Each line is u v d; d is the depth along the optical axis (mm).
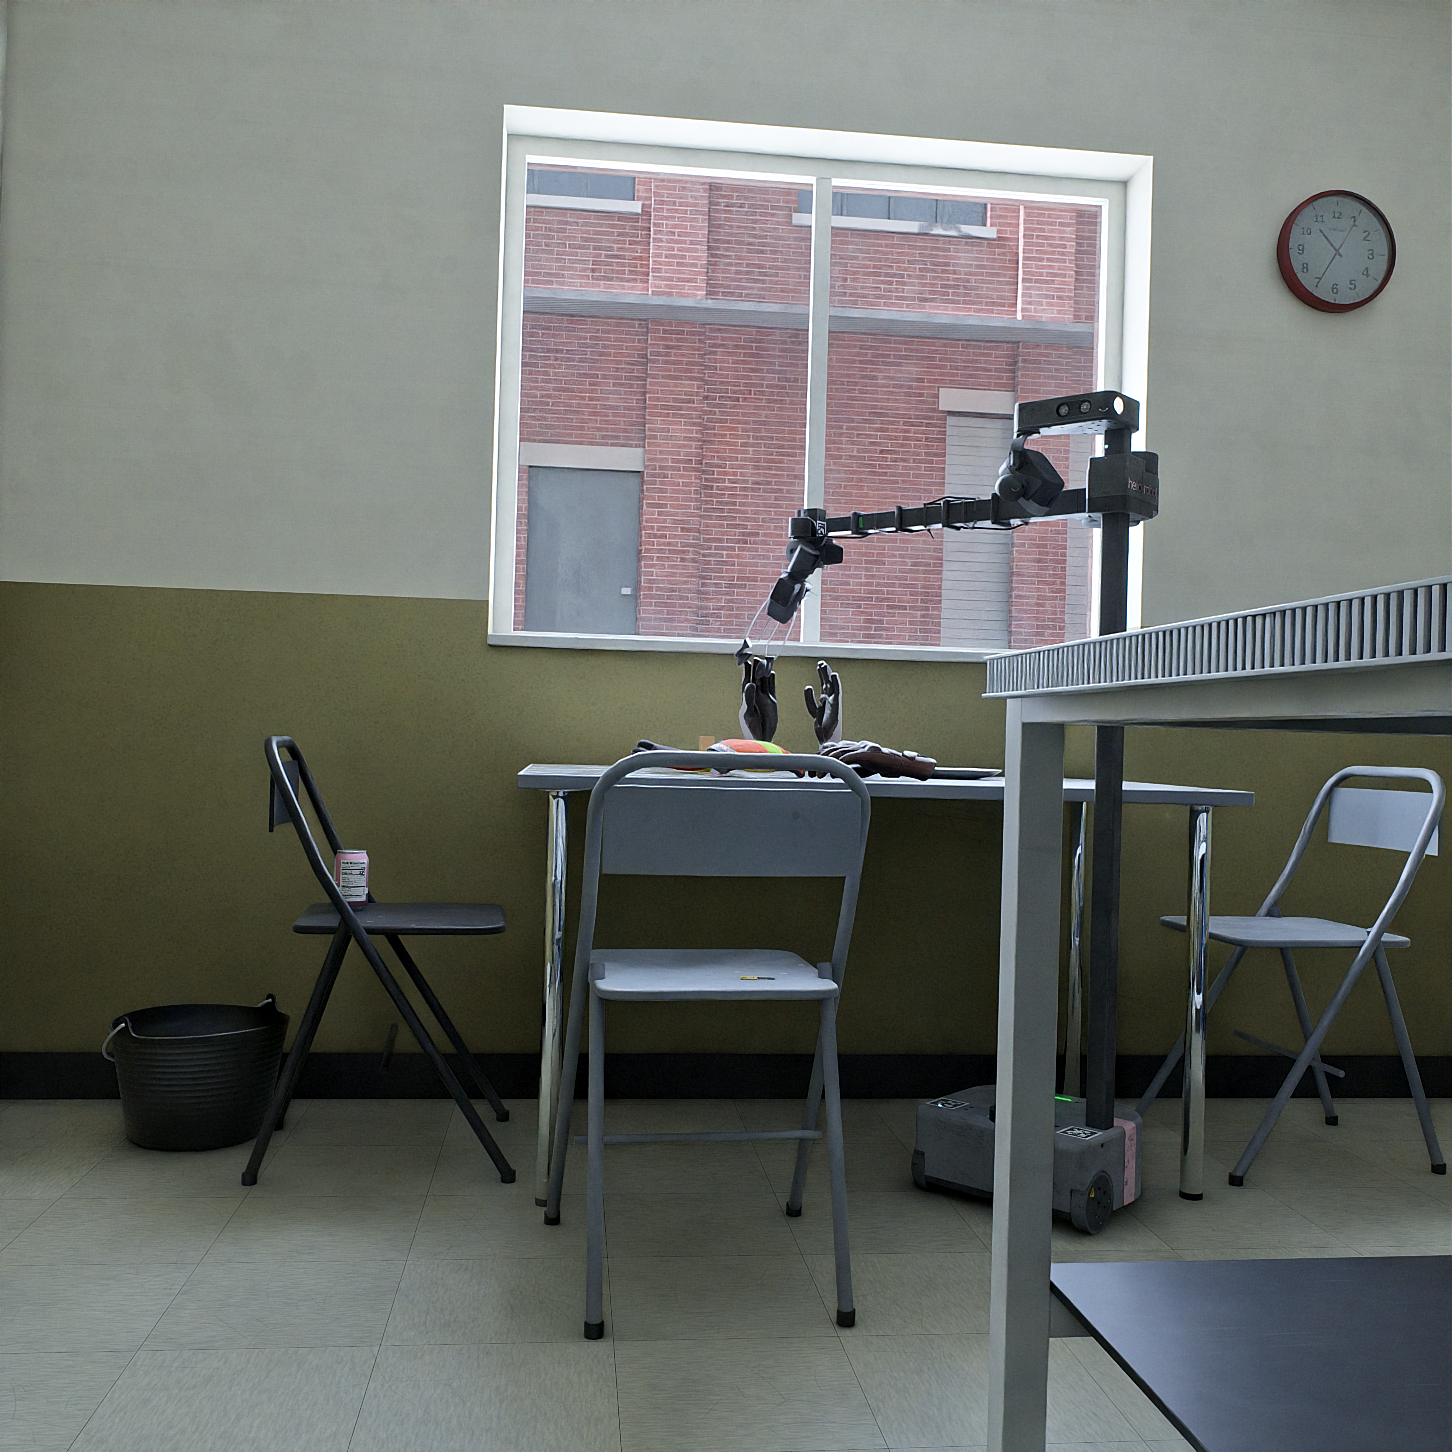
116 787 3039
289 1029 3078
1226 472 3332
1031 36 3282
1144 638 1115
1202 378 3327
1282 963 3343
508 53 3142
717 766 1935
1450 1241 2375
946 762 3251
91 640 3034
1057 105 3289
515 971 3135
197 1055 2640
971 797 2457
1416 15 3393
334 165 3098
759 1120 3009
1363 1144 2956
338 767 3093
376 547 3104
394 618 3108
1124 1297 1476
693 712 3184
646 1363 1825
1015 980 1513
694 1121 2986
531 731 3142
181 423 3058
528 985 3138
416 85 3119
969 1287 2113
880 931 3231
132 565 3044
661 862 1927
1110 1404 1748
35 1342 1835
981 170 3425
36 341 3024
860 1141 2872
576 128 3253
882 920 3232
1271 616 918
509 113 3184
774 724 2958
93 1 3040
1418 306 3390
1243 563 3336
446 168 3126
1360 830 3024
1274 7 3352
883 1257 2226
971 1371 1829
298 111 3089
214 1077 2660
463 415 3127
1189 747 3319
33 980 3017
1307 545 3355
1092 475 2436
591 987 2042
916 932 3241
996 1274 1541
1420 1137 3024
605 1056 3151
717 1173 2633
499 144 3139
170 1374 1756
